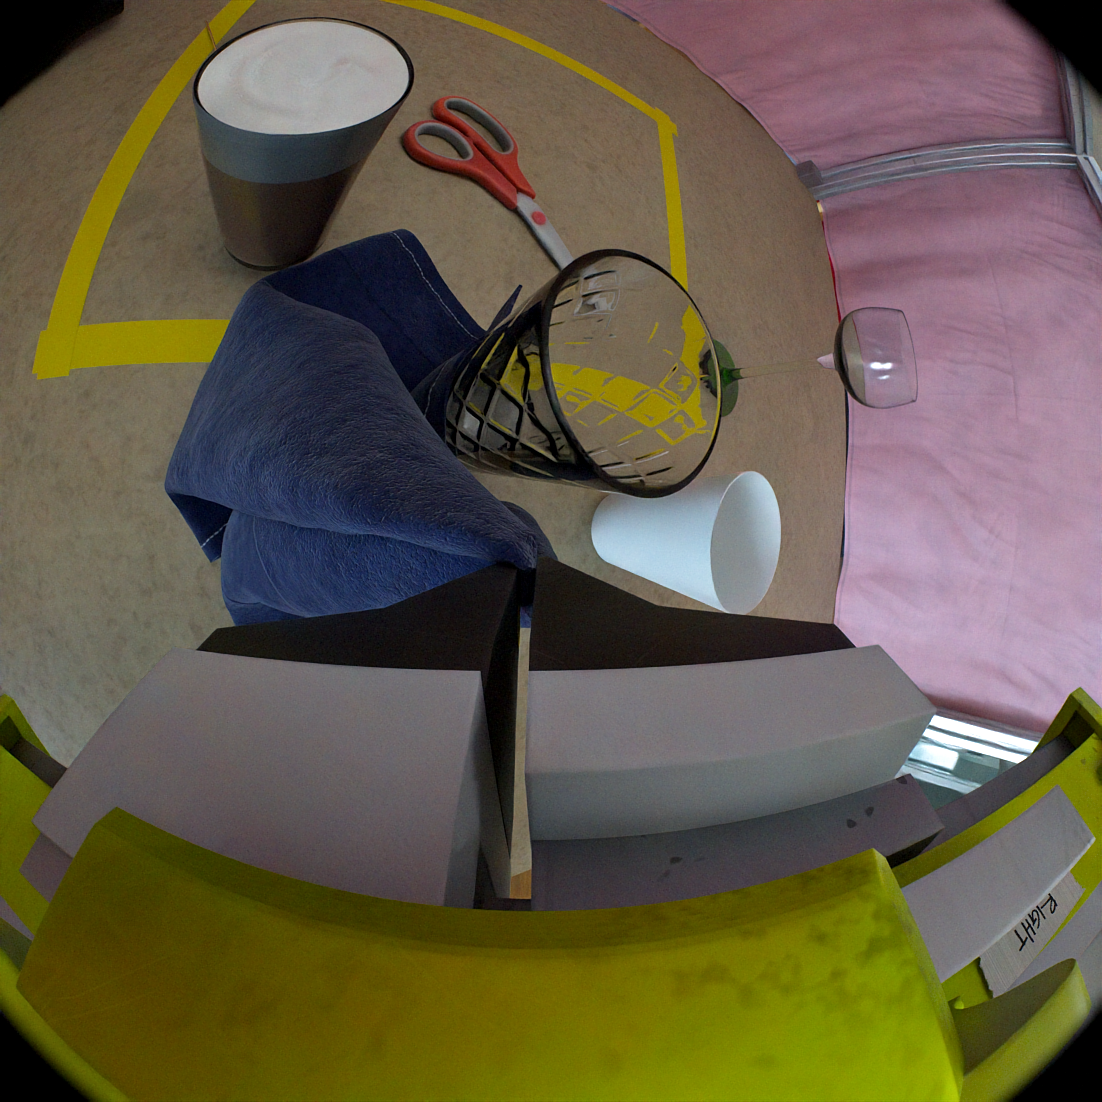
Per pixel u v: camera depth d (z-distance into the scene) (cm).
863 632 59.3
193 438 12.2
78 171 6.4
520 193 22.3
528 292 24.5
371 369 13.0
